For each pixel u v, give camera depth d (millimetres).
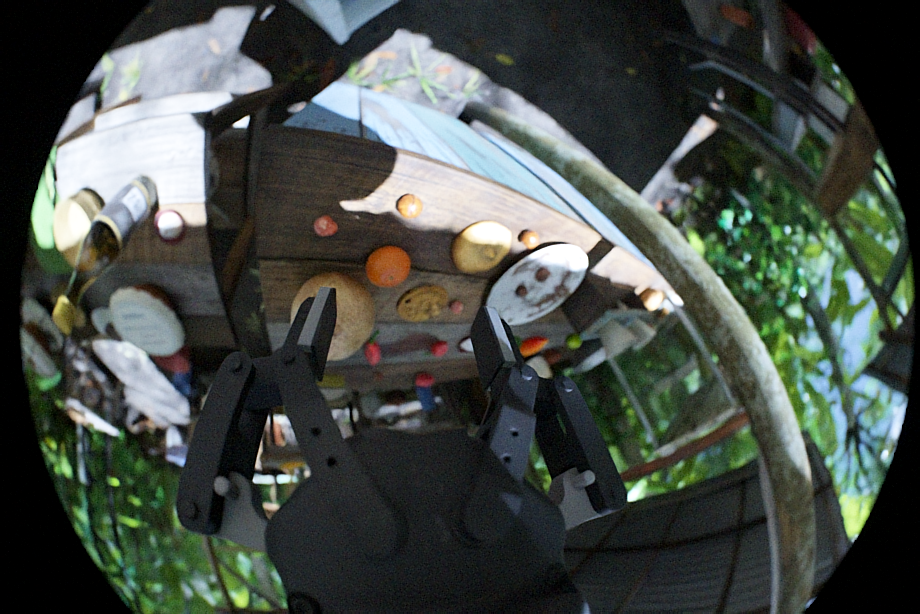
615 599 661
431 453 64
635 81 805
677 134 1152
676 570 603
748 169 1443
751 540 366
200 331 363
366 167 202
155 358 839
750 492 696
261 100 325
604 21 512
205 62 223
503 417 73
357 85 618
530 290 479
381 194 232
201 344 388
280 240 220
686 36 391
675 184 1606
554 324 680
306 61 457
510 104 867
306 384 65
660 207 1803
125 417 907
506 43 617
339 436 54
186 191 180
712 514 842
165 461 1623
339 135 177
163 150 114
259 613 508
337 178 199
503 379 100
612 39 596
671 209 1834
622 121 1033
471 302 450
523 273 426
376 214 249
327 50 458
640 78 786
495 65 698
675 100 903
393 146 211
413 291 362
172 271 241
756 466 806
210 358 1312
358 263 296
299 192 191
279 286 264
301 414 54
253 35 263
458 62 658
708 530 722
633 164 1334
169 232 186
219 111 184
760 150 607
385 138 237
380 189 227
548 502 60
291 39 358
